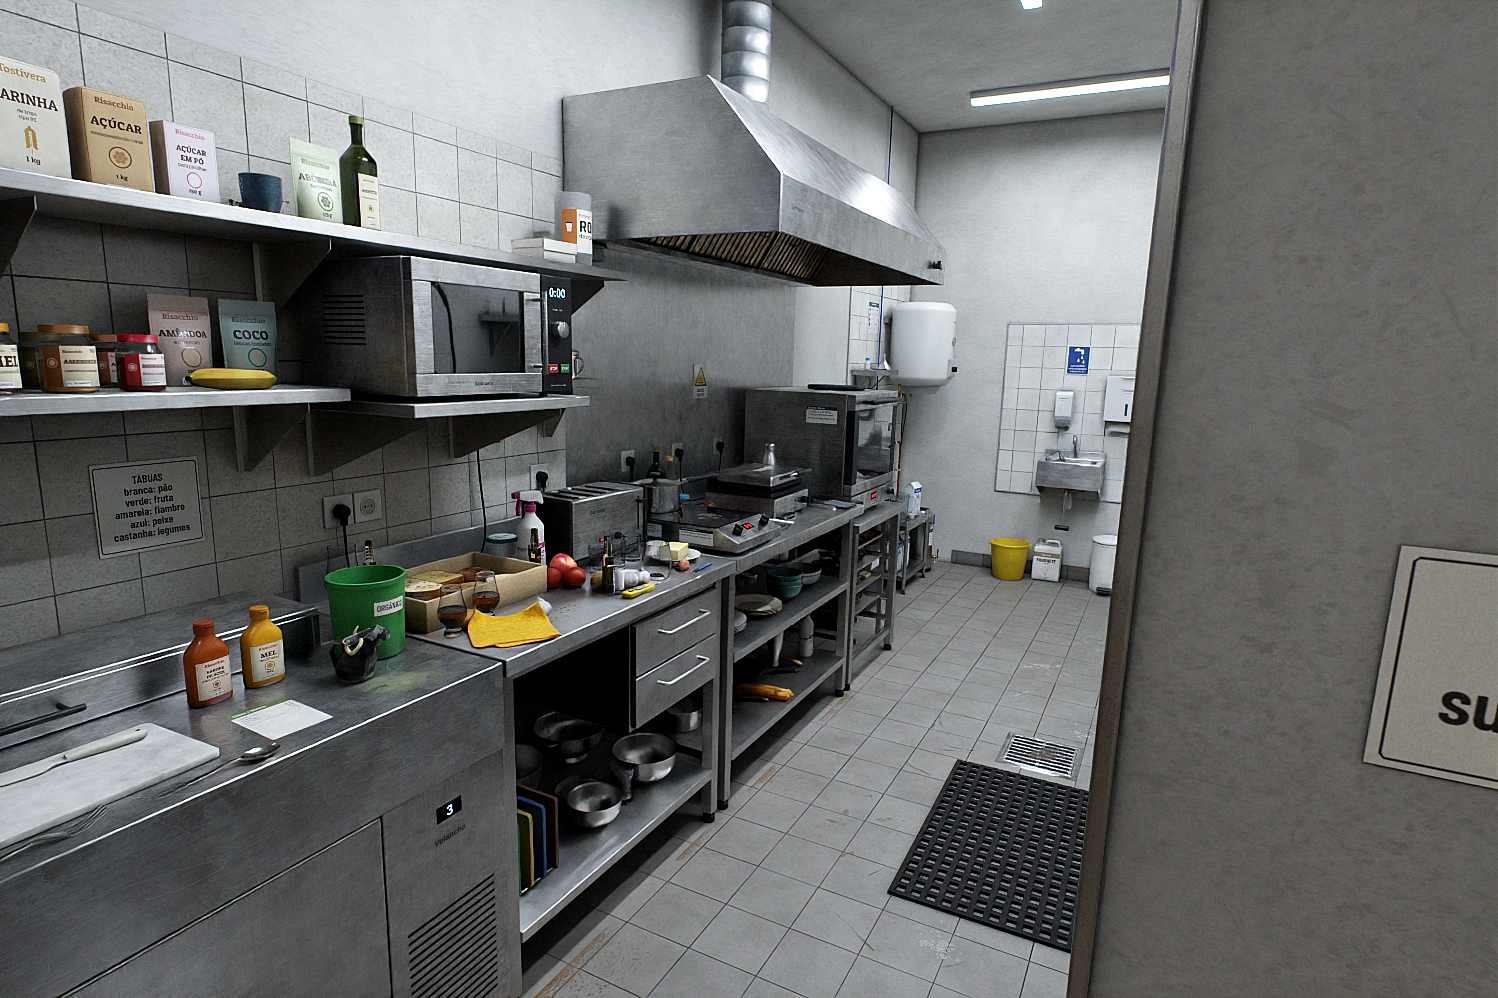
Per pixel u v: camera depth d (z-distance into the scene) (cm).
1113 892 51.3
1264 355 43.3
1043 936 222.2
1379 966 45.1
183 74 167.1
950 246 591.7
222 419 181.3
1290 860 46.3
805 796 289.3
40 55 146.5
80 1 151.1
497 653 174.1
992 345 588.4
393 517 224.2
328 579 168.3
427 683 157.8
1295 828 46.0
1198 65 42.7
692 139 244.8
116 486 164.3
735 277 376.4
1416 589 41.6
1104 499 568.0
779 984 202.8
